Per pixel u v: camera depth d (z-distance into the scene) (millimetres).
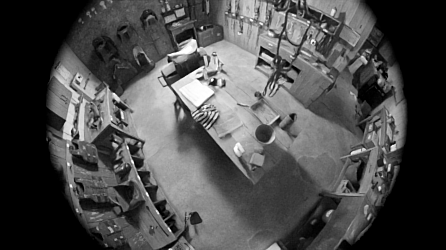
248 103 1213
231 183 1538
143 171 1373
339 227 552
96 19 1044
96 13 938
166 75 1432
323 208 1077
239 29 2622
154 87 2468
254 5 1820
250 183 1527
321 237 626
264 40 1843
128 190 1030
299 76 1758
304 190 1403
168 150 1782
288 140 1010
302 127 1893
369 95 1788
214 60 1471
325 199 1136
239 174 1595
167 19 2254
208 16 2912
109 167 1129
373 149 869
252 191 1471
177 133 1921
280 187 1468
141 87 2506
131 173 1170
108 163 1155
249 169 911
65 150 527
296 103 2136
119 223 667
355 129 1787
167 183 1534
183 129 1953
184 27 2379
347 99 2174
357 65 2375
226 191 1487
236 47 3093
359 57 2365
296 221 1189
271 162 928
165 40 2672
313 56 1472
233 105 1207
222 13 2594
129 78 2651
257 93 1195
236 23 2540
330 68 1432
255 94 1215
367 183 661
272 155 956
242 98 1245
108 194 761
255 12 1866
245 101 1226
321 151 1663
